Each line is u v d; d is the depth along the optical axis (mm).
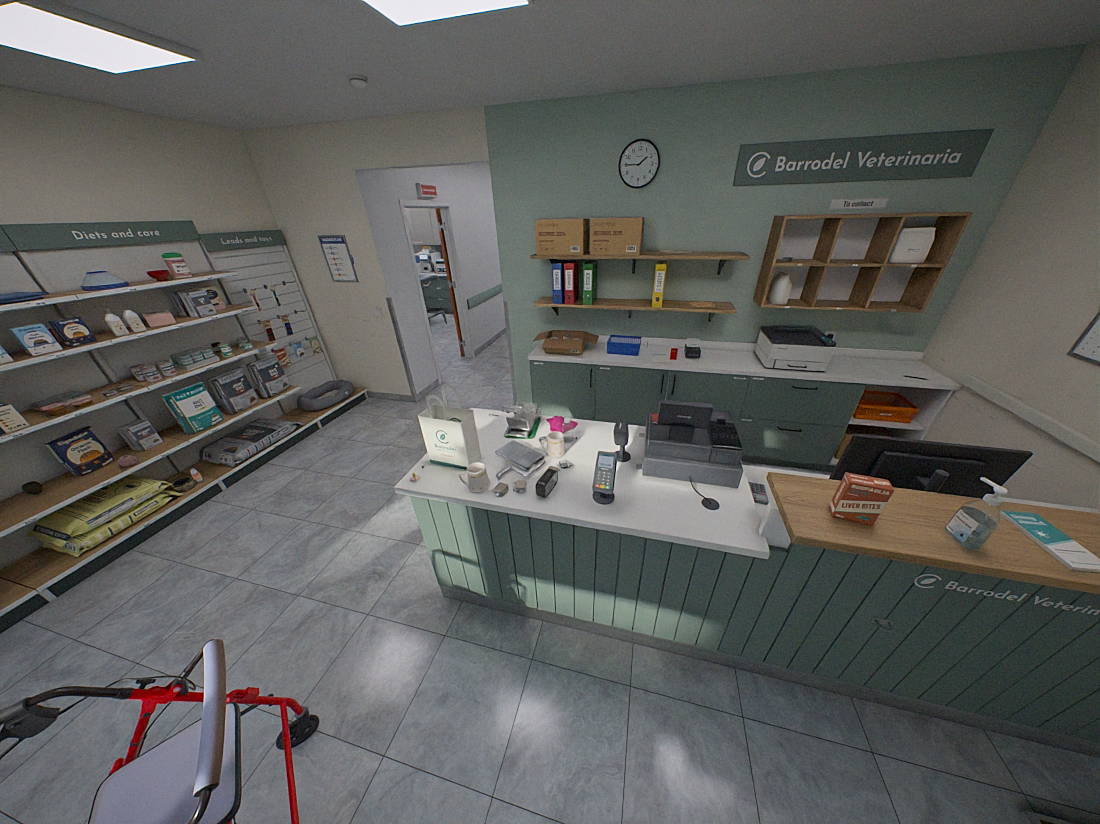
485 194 5421
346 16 1420
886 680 1487
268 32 1525
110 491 2444
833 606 1352
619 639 1848
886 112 2150
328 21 1452
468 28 1536
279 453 3383
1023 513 1114
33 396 2215
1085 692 1260
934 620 1266
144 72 1895
